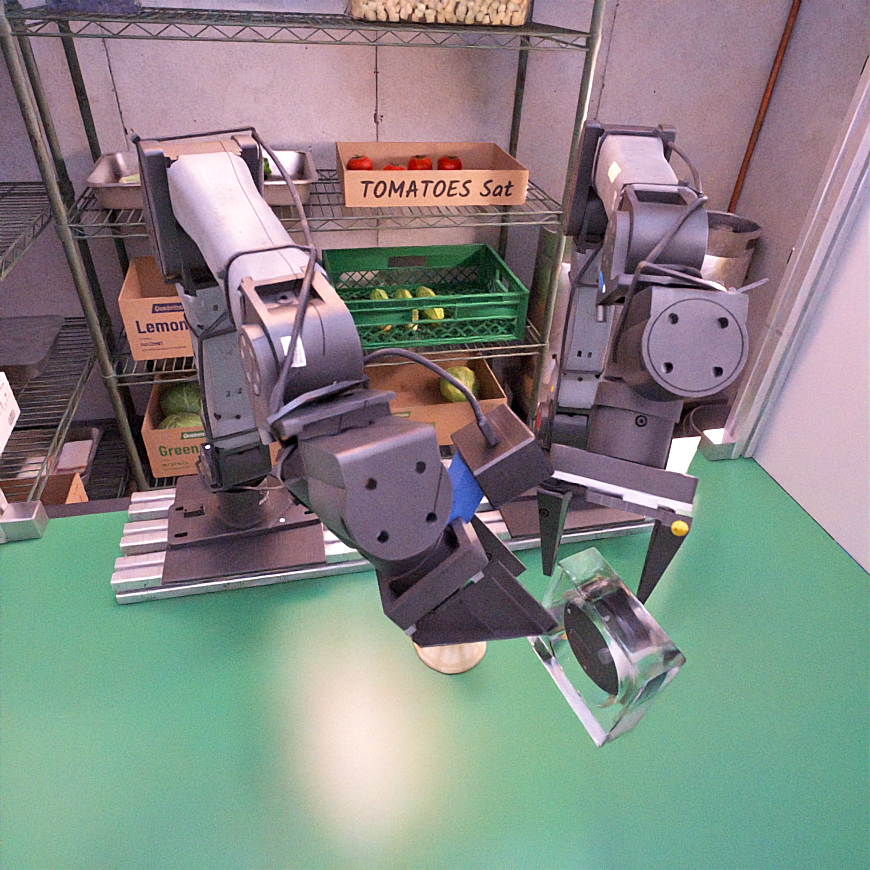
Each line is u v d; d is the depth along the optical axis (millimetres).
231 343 610
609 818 573
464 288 2098
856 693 686
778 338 893
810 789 601
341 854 540
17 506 815
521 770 604
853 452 835
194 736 618
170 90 1687
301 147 1839
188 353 1666
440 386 2179
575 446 794
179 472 1848
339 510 314
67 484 1620
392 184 1523
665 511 420
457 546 419
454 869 535
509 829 562
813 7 1857
